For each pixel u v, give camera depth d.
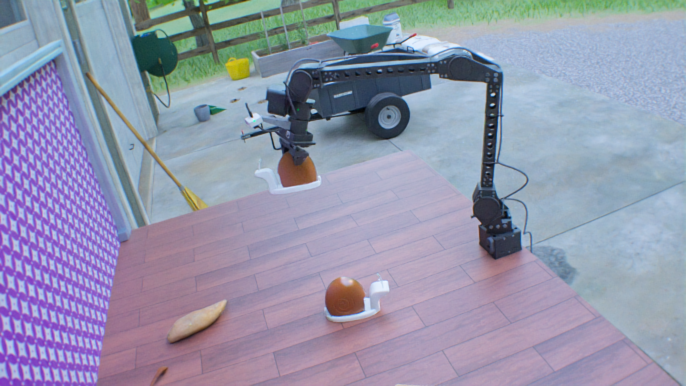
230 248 1.767
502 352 1.141
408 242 1.611
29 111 1.330
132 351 1.358
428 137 4.530
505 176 3.658
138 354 1.344
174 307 1.514
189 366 1.275
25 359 0.930
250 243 1.774
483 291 1.341
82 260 1.463
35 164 1.289
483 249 1.506
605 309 2.317
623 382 0.986
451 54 1.247
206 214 2.031
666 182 3.177
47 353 1.040
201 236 1.878
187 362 1.290
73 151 1.661
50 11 2.637
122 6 5.910
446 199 1.804
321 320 1.357
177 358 1.309
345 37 6.791
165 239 1.906
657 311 2.220
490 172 1.386
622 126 4.050
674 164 3.358
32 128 1.326
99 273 1.587
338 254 1.621
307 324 1.352
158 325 1.447
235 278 1.600
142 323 1.466
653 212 2.917
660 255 2.562
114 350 1.372
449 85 5.753
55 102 1.585
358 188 1.998
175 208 4.163
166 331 1.417
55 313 1.154
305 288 1.494
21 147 1.218
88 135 1.802
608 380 1.001
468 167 3.886
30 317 1.015
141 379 1.254
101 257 1.658
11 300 0.952
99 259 1.630
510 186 3.519
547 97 4.919
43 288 1.129
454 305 1.315
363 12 10.088
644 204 3.010
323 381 1.163
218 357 1.290
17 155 1.180
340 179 2.096
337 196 1.970
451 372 1.119
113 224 1.927
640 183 3.231
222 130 5.760
